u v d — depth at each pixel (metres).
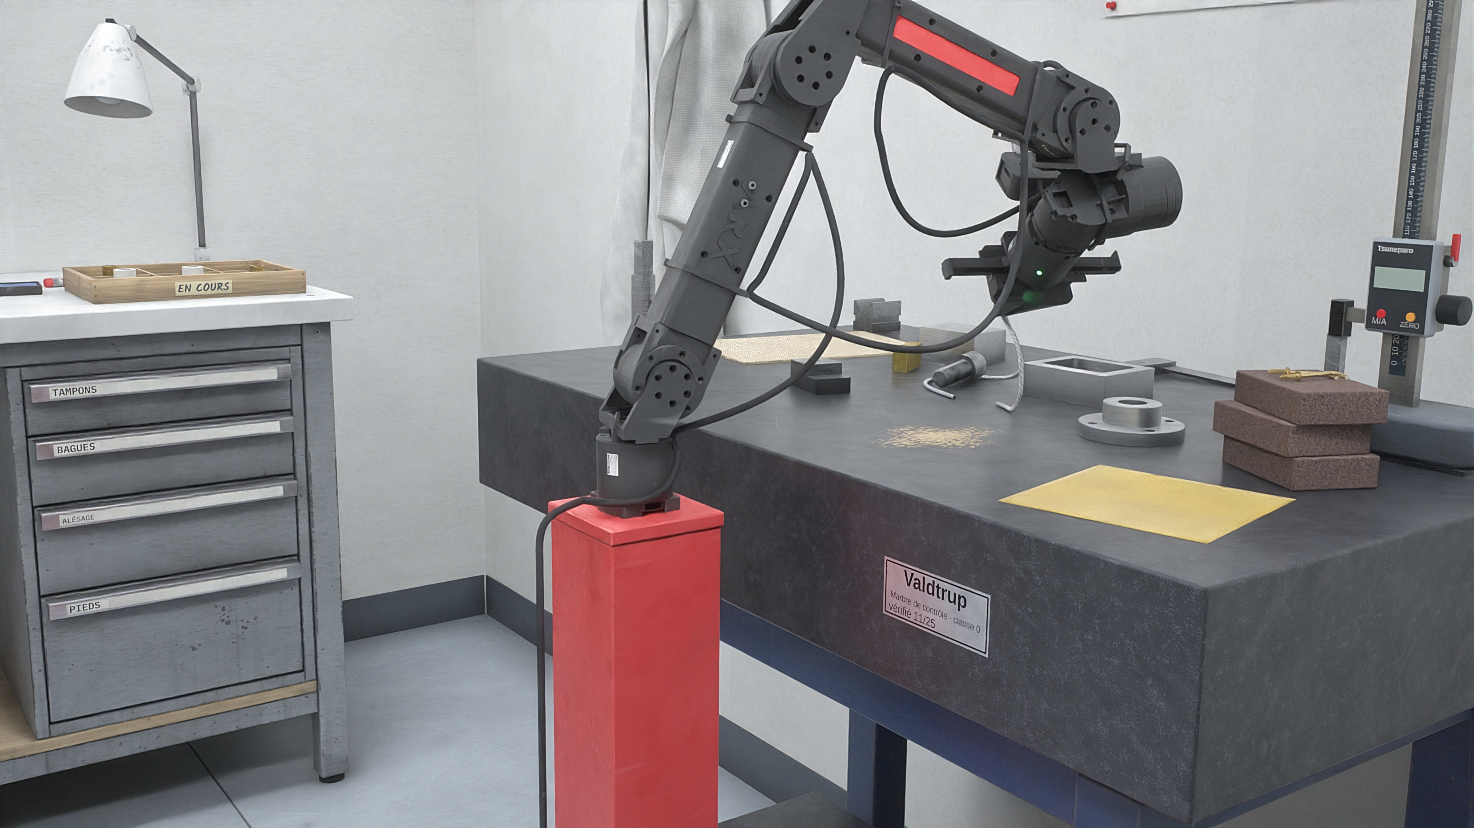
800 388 1.442
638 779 1.101
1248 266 1.589
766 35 1.119
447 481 3.307
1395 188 1.441
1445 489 1.056
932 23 1.104
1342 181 1.487
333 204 3.048
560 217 2.918
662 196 2.321
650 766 1.106
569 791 1.153
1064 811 1.023
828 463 1.118
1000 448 1.178
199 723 2.373
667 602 1.090
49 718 2.243
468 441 3.322
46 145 2.712
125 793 2.485
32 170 2.705
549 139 2.924
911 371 1.558
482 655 3.146
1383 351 1.178
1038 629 0.930
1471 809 1.229
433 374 3.244
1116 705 0.881
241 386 2.323
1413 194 1.144
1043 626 0.926
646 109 2.389
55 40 2.693
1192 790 0.841
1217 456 1.157
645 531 1.066
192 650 2.346
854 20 1.062
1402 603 0.946
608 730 1.086
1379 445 1.146
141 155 2.812
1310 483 1.046
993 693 0.971
